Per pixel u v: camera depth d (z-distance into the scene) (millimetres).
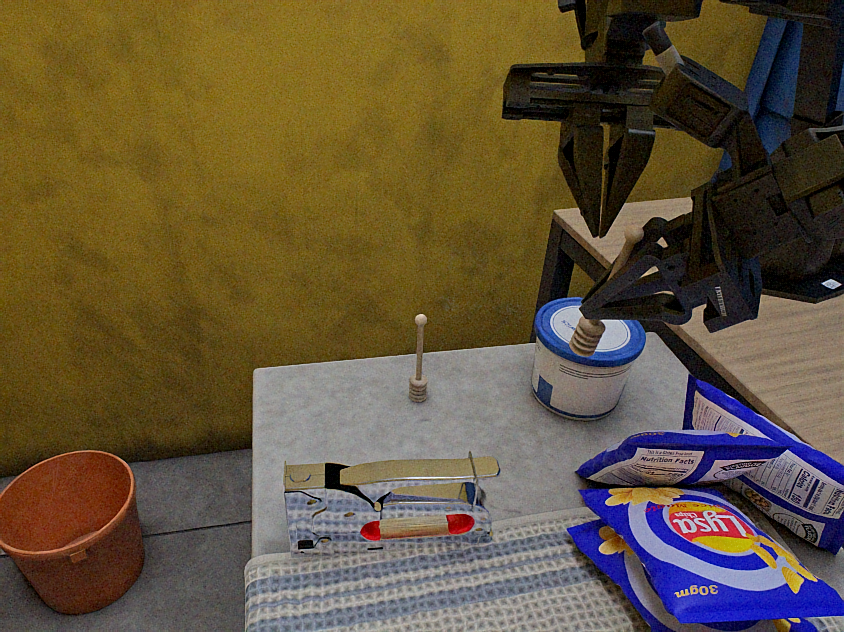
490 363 761
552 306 705
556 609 502
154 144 1255
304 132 1303
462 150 1397
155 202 1321
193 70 1194
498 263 1588
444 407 693
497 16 1252
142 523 1557
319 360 1645
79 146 1228
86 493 1468
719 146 357
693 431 503
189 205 1340
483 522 529
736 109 339
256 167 1324
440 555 537
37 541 1413
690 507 481
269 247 1433
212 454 1751
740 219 376
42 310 1406
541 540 554
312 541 522
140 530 1432
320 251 1466
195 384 1607
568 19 1284
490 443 652
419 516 517
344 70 1250
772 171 357
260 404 684
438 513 518
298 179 1357
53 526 1450
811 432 647
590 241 977
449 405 696
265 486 593
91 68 1157
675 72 344
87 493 1469
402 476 495
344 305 1564
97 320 1448
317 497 490
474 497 507
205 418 1676
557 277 1104
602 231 466
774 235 373
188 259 1409
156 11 1127
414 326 1646
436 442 650
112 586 1356
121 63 1162
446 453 638
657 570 429
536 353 691
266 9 1161
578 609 503
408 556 535
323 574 518
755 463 494
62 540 1481
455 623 488
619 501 499
